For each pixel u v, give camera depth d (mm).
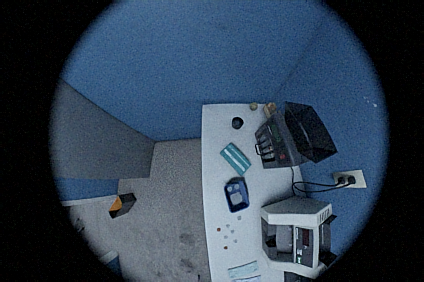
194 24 174
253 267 147
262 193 321
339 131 169
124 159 606
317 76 215
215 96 547
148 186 881
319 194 224
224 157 368
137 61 236
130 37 140
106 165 402
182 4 105
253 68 365
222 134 454
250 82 451
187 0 97
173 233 639
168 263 411
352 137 121
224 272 142
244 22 173
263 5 109
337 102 162
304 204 196
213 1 110
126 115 543
